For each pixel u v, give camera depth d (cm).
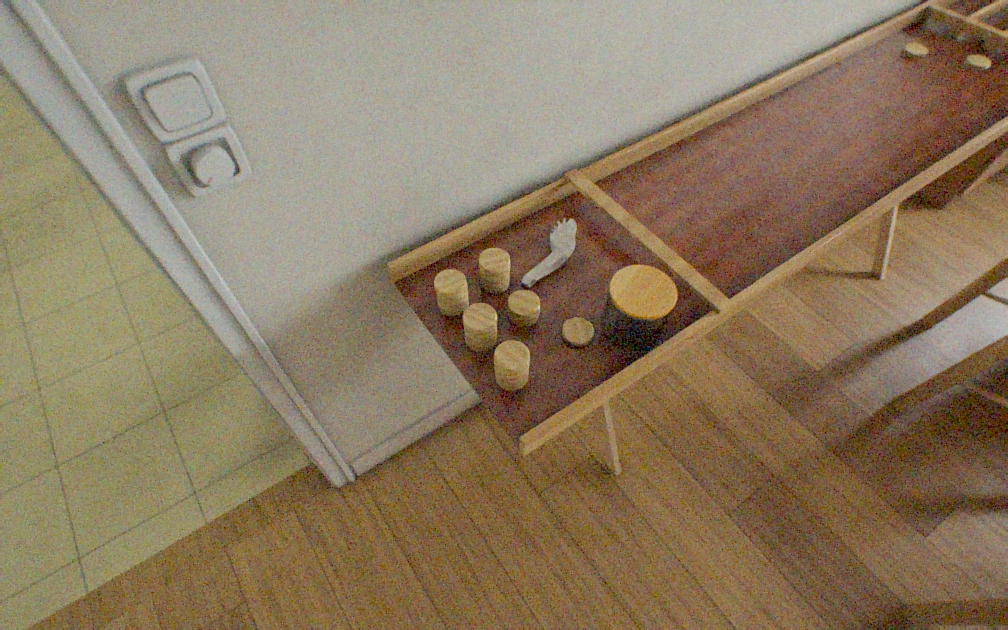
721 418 159.5
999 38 134.0
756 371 168.3
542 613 130.9
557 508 145.2
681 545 139.5
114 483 149.7
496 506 145.6
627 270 83.5
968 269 190.9
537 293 94.0
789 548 138.7
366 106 73.0
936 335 175.3
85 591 134.4
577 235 101.7
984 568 135.7
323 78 66.8
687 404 162.1
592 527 142.3
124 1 50.7
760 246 99.9
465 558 138.2
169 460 153.4
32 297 187.0
